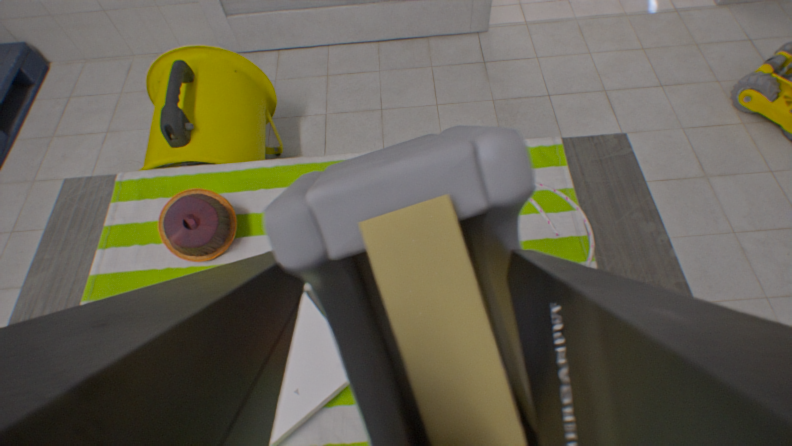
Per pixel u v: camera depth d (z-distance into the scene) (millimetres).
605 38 1807
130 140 1668
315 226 92
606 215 487
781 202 1391
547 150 533
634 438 53
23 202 1550
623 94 1651
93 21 1770
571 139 542
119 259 492
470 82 1724
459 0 1727
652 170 1476
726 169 1463
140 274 481
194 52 1276
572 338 74
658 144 1528
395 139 1602
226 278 79
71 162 1629
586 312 68
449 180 93
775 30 1777
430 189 93
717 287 1267
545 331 88
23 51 1767
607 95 1654
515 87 1698
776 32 1771
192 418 58
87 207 530
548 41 1816
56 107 1778
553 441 83
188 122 1132
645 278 449
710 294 1258
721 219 1373
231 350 70
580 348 70
